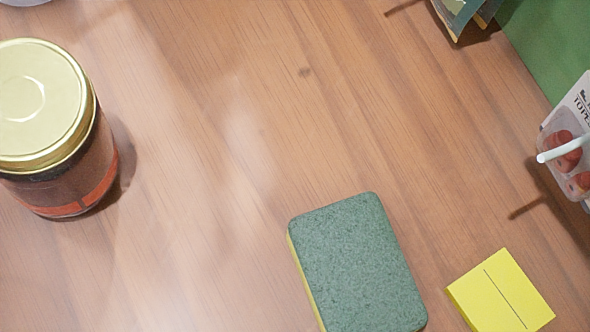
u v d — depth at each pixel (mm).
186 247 574
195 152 595
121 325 556
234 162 594
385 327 532
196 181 589
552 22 568
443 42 631
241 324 560
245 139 600
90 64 612
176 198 584
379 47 627
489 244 585
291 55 622
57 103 467
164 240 575
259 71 617
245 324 560
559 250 585
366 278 541
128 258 570
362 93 615
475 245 584
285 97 611
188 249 574
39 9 624
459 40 632
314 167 596
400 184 595
